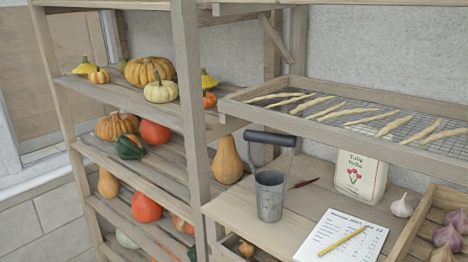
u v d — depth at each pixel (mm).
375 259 701
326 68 1019
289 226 815
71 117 1575
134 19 1624
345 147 628
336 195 926
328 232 781
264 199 795
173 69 1300
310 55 1042
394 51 872
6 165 1527
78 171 1667
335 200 905
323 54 1011
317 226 801
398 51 866
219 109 836
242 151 1404
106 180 1669
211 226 907
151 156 1444
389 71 897
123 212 1608
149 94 1081
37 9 1361
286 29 1069
